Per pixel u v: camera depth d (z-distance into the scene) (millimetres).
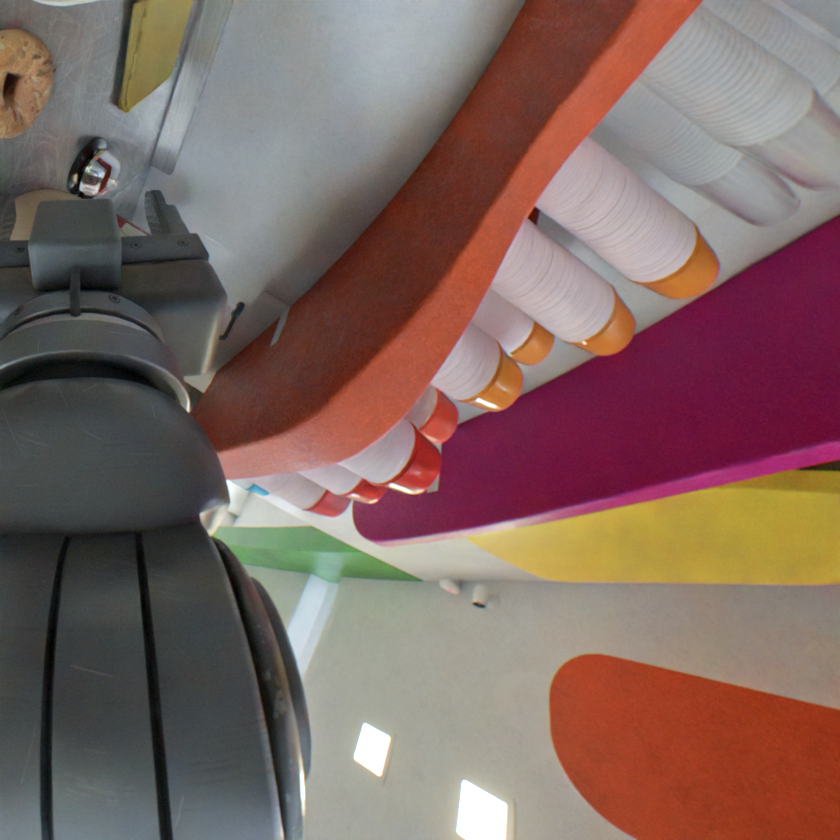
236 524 2806
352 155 499
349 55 433
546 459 286
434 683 476
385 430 260
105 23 339
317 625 1277
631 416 189
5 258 151
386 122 441
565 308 217
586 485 201
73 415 75
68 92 352
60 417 75
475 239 237
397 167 458
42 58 250
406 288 295
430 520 432
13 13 237
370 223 527
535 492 270
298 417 322
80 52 332
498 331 317
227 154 646
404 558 897
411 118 413
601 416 233
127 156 604
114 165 454
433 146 404
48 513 63
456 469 461
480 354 278
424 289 266
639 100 177
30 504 64
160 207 215
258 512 2653
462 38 318
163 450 69
